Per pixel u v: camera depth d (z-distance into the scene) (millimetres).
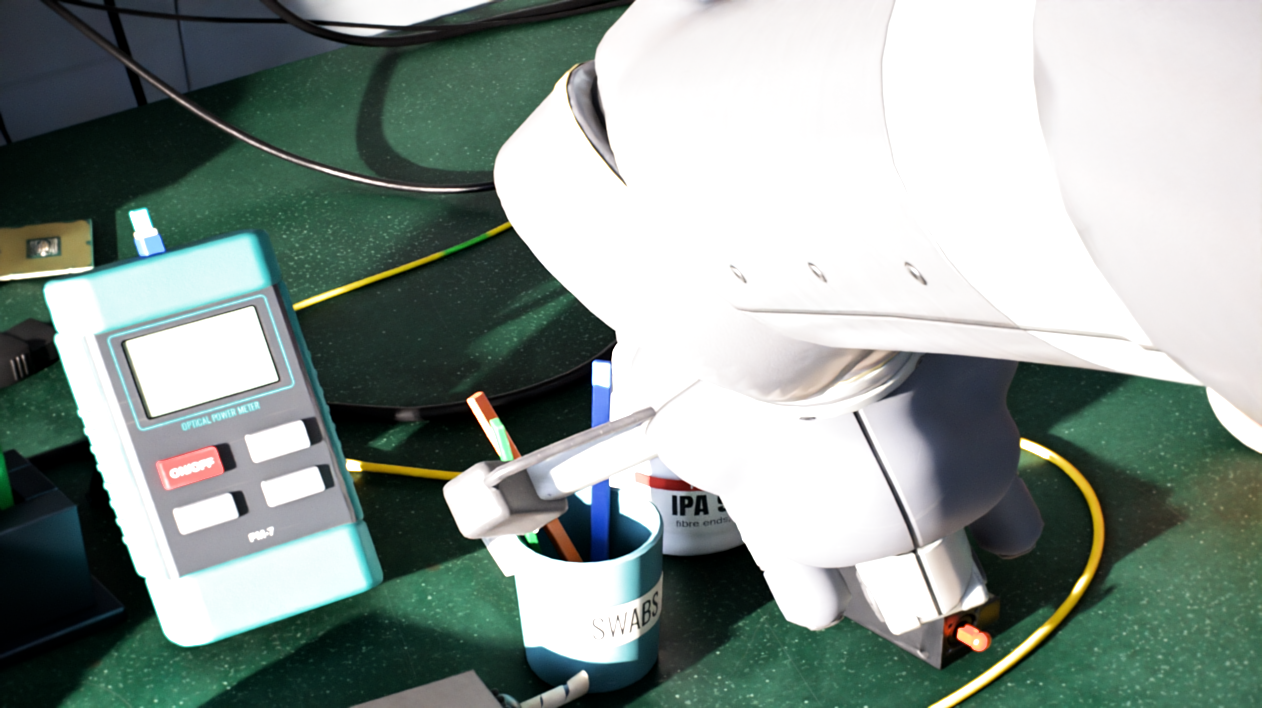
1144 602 937
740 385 484
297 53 1439
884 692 895
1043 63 227
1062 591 944
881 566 659
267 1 1326
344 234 1203
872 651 915
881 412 592
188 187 1250
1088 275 246
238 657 921
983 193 265
